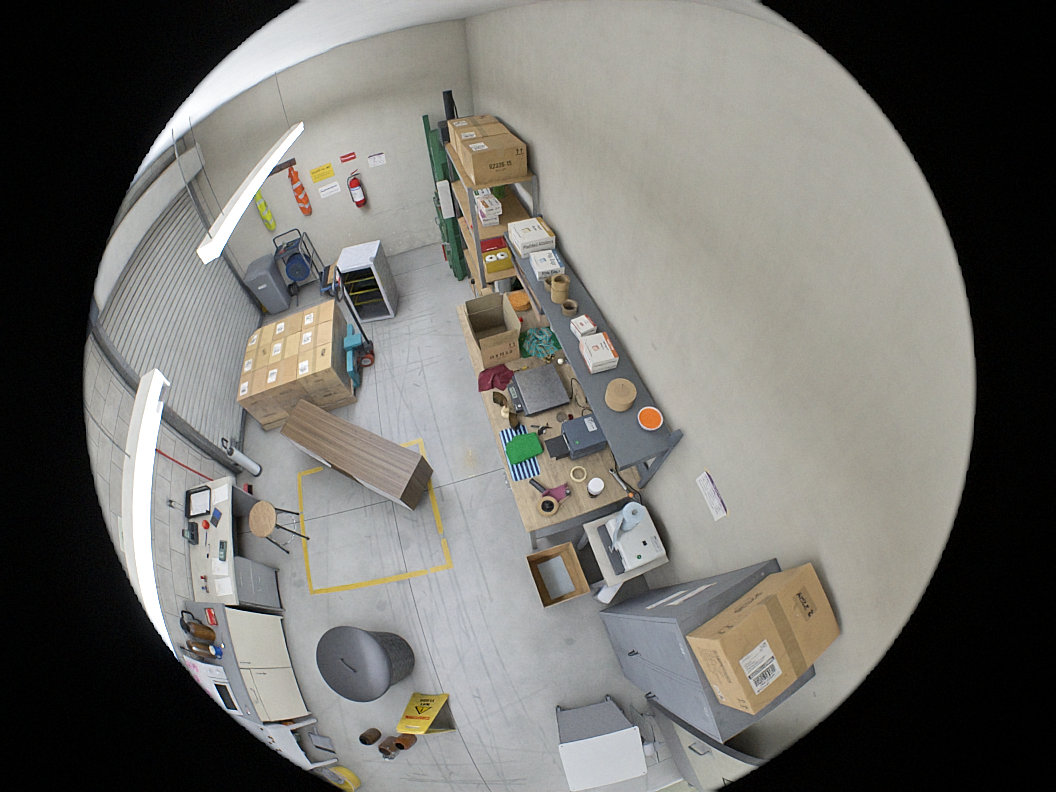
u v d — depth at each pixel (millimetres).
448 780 1551
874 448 595
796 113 507
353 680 1591
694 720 887
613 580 1913
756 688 606
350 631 1799
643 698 2008
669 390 1602
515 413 2443
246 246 3815
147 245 1807
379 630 2365
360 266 3522
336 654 1684
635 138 1179
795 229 690
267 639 1911
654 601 1652
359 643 1754
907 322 443
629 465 1652
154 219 1636
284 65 1517
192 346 2665
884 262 464
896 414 516
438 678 2161
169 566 1537
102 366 1219
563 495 2121
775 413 961
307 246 4290
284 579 2536
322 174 3585
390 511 2956
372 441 2737
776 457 989
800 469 884
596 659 2240
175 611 1312
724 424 1247
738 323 1034
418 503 3000
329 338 3294
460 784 1531
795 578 777
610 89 1164
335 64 2496
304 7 224
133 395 1675
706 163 898
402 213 4502
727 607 958
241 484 3041
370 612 2448
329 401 3452
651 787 1399
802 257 702
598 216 1742
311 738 1593
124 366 1515
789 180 640
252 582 2089
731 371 1135
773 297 851
